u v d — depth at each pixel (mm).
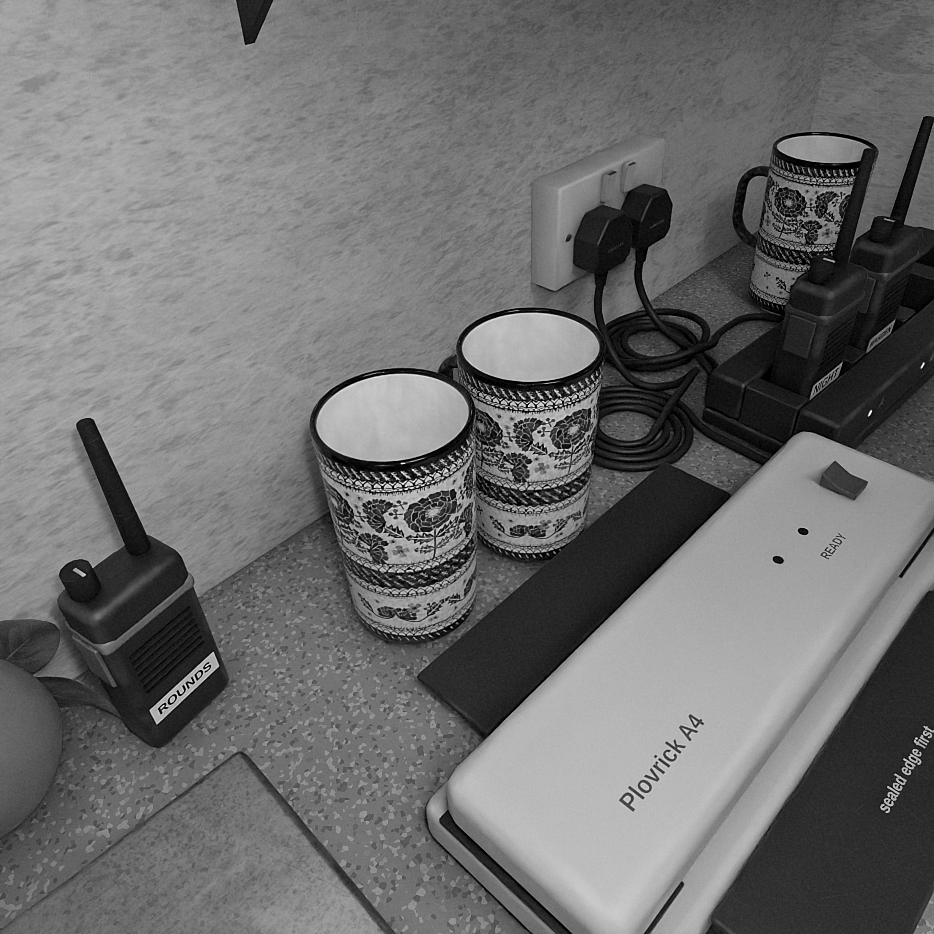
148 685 421
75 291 397
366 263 529
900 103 873
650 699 374
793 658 389
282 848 351
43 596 457
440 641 503
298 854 348
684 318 803
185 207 420
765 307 799
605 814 333
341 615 523
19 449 410
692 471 619
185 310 446
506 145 579
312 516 596
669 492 548
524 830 330
